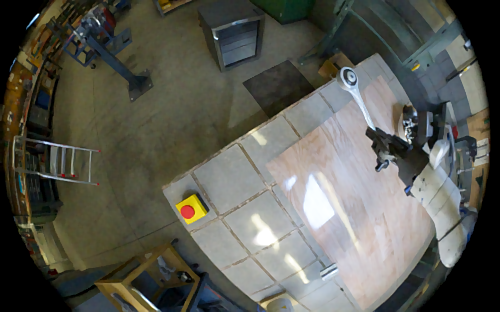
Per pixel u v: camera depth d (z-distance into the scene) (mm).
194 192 448
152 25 1651
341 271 373
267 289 372
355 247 395
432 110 697
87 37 491
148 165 1257
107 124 1338
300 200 441
